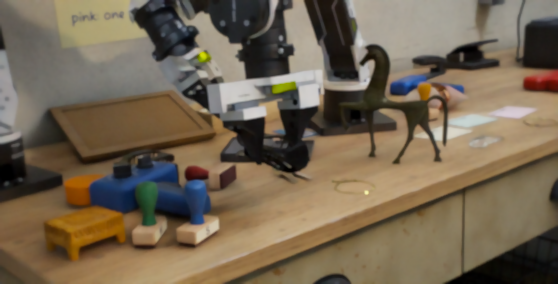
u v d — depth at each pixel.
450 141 1.219
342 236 0.920
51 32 1.288
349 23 1.186
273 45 0.848
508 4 2.242
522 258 1.883
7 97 1.010
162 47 1.062
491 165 1.098
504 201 1.170
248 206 0.941
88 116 1.295
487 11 2.175
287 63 0.869
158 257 0.792
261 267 0.813
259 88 0.859
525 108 1.433
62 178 1.063
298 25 1.678
